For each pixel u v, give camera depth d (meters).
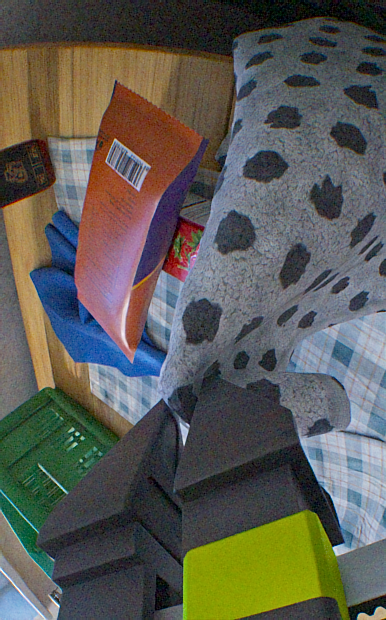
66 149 0.311
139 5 0.340
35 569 1.282
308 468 0.083
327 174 0.112
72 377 0.611
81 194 0.343
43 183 0.336
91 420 0.637
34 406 0.640
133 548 0.089
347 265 0.158
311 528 0.064
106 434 0.617
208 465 0.087
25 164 0.314
